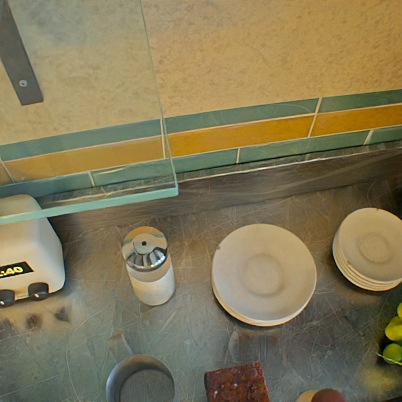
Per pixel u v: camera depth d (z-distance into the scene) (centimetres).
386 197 66.3
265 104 49.8
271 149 57.5
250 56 42.8
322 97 50.6
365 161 61.8
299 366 52.5
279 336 54.7
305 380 51.6
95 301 57.2
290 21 39.8
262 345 54.1
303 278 55.8
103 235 62.6
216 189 60.4
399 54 46.1
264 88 47.2
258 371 50.0
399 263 56.0
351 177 65.1
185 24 38.0
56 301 57.1
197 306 57.0
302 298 54.0
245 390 48.8
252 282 56.1
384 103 53.5
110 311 56.5
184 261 60.5
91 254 61.0
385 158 62.2
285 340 54.4
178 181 57.0
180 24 37.9
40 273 49.9
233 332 55.0
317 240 62.2
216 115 49.7
